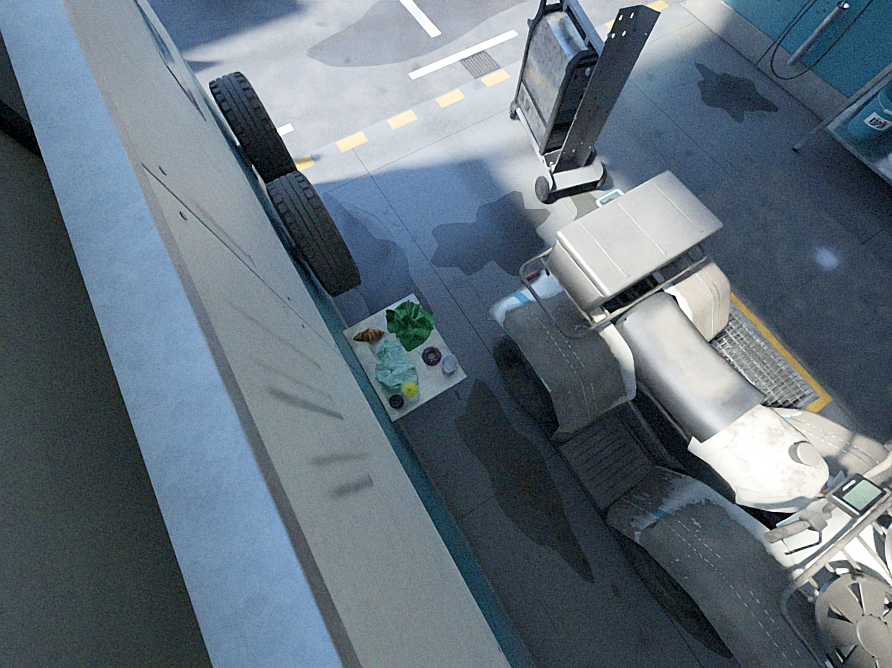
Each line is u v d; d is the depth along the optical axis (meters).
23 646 0.280
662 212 1.444
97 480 0.413
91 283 0.300
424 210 2.766
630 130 3.043
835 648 1.209
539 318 1.666
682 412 1.519
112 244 0.312
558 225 2.736
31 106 0.361
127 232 0.316
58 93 0.366
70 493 0.377
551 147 2.762
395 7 3.508
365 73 3.222
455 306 2.516
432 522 1.061
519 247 2.671
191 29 3.379
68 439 0.407
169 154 0.518
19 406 0.376
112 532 0.397
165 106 0.684
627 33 1.925
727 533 1.469
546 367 1.620
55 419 0.406
